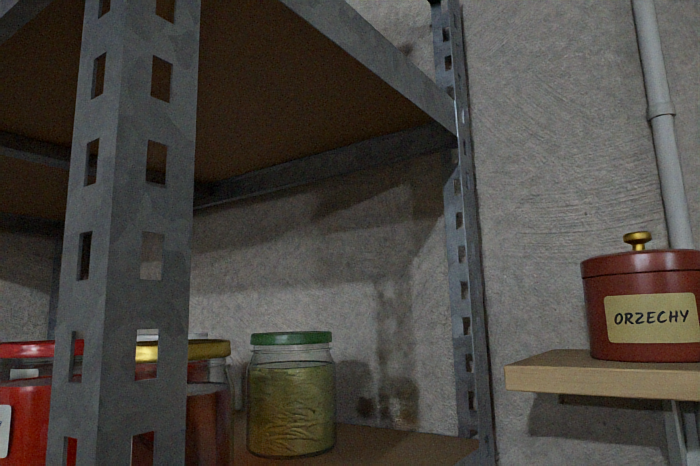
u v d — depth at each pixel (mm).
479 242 535
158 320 186
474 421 482
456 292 512
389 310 589
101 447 162
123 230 178
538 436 472
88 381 168
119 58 188
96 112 193
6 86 433
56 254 991
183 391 191
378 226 615
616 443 434
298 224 694
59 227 1001
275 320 694
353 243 634
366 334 603
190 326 802
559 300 479
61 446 173
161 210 193
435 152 547
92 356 169
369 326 602
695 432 399
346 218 646
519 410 486
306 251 679
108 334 169
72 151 201
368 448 454
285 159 655
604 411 443
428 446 455
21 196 802
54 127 527
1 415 338
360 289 617
